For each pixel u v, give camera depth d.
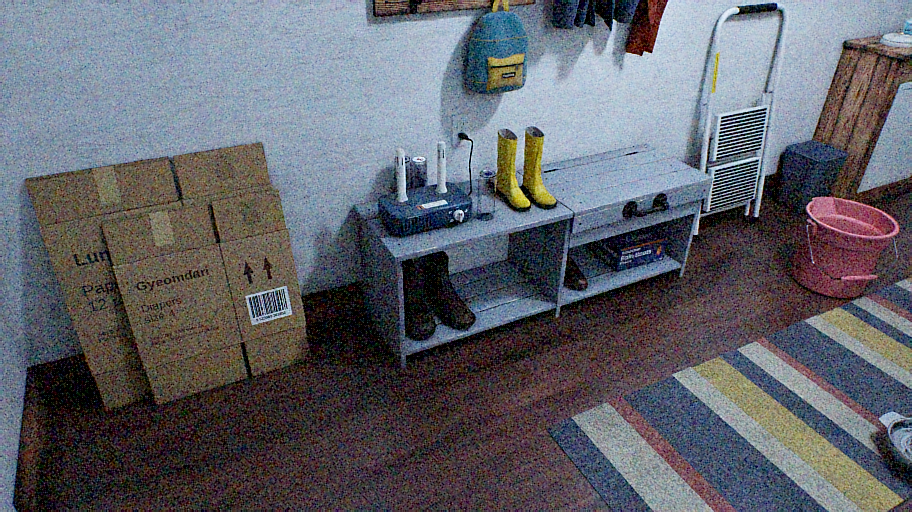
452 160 2.197
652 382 2.043
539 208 2.092
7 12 1.424
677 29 2.386
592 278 2.445
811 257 2.390
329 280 2.203
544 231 2.249
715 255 2.730
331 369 2.069
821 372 2.094
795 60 2.799
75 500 1.629
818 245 2.419
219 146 1.795
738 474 1.733
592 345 2.197
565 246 2.158
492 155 2.268
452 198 1.978
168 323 1.861
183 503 1.627
